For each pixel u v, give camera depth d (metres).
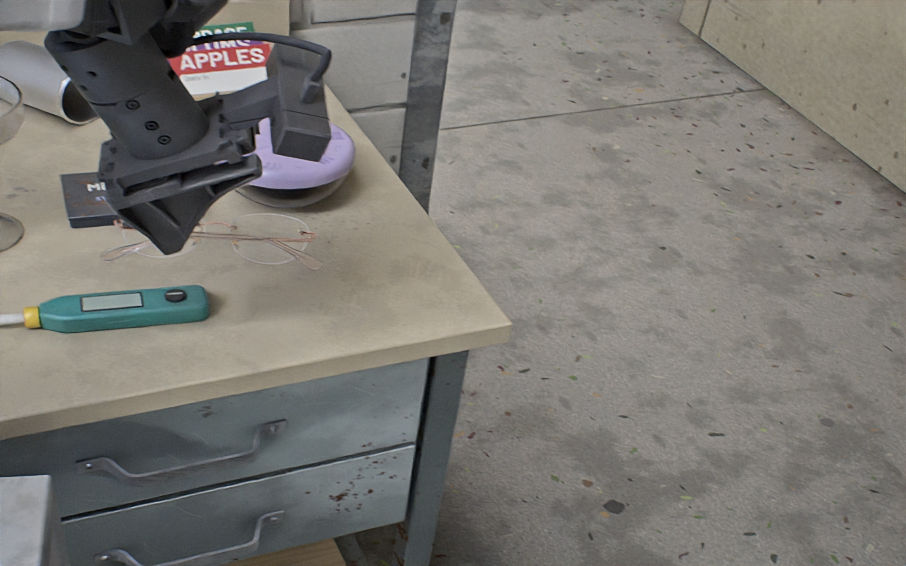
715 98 3.121
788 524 1.965
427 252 1.089
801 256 2.580
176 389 0.926
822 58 2.966
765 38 3.143
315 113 0.774
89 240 1.061
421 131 1.607
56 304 0.959
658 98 3.095
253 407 1.001
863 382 2.266
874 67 2.814
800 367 2.285
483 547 1.874
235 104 0.795
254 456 1.001
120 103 0.758
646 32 3.402
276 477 1.087
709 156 2.883
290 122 0.755
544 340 2.285
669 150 2.890
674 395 2.192
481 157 2.793
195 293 0.985
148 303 0.970
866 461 2.097
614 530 1.924
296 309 1.009
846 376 2.275
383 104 1.556
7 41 1.279
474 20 3.370
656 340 2.313
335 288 1.036
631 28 3.415
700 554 1.899
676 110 3.052
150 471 1.014
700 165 2.846
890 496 2.035
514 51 3.239
